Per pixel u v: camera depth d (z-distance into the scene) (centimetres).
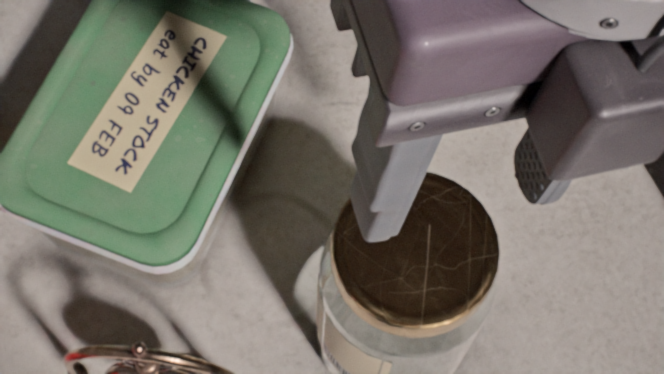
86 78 51.2
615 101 22.4
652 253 55.4
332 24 61.2
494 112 25.5
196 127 50.2
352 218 41.8
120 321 52.9
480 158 57.6
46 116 50.1
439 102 24.2
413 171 30.4
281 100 58.8
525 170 37.1
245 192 56.3
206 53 51.9
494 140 58.1
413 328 40.0
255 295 53.7
